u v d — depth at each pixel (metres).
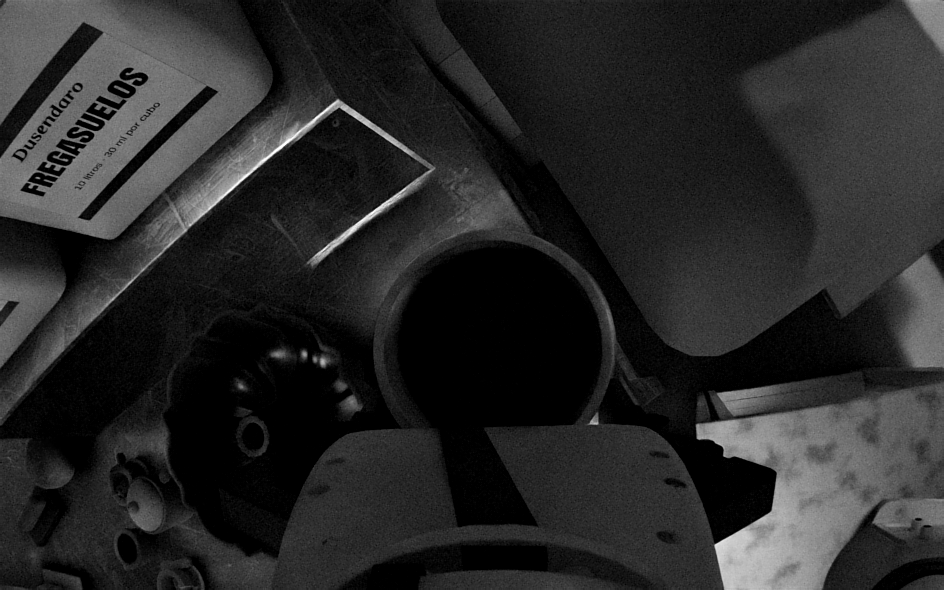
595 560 0.098
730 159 0.542
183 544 0.802
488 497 0.122
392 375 0.252
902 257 0.516
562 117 0.611
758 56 0.538
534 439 0.180
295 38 0.549
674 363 1.422
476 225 0.700
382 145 0.740
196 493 0.706
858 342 1.278
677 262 0.557
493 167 0.707
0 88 0.358
